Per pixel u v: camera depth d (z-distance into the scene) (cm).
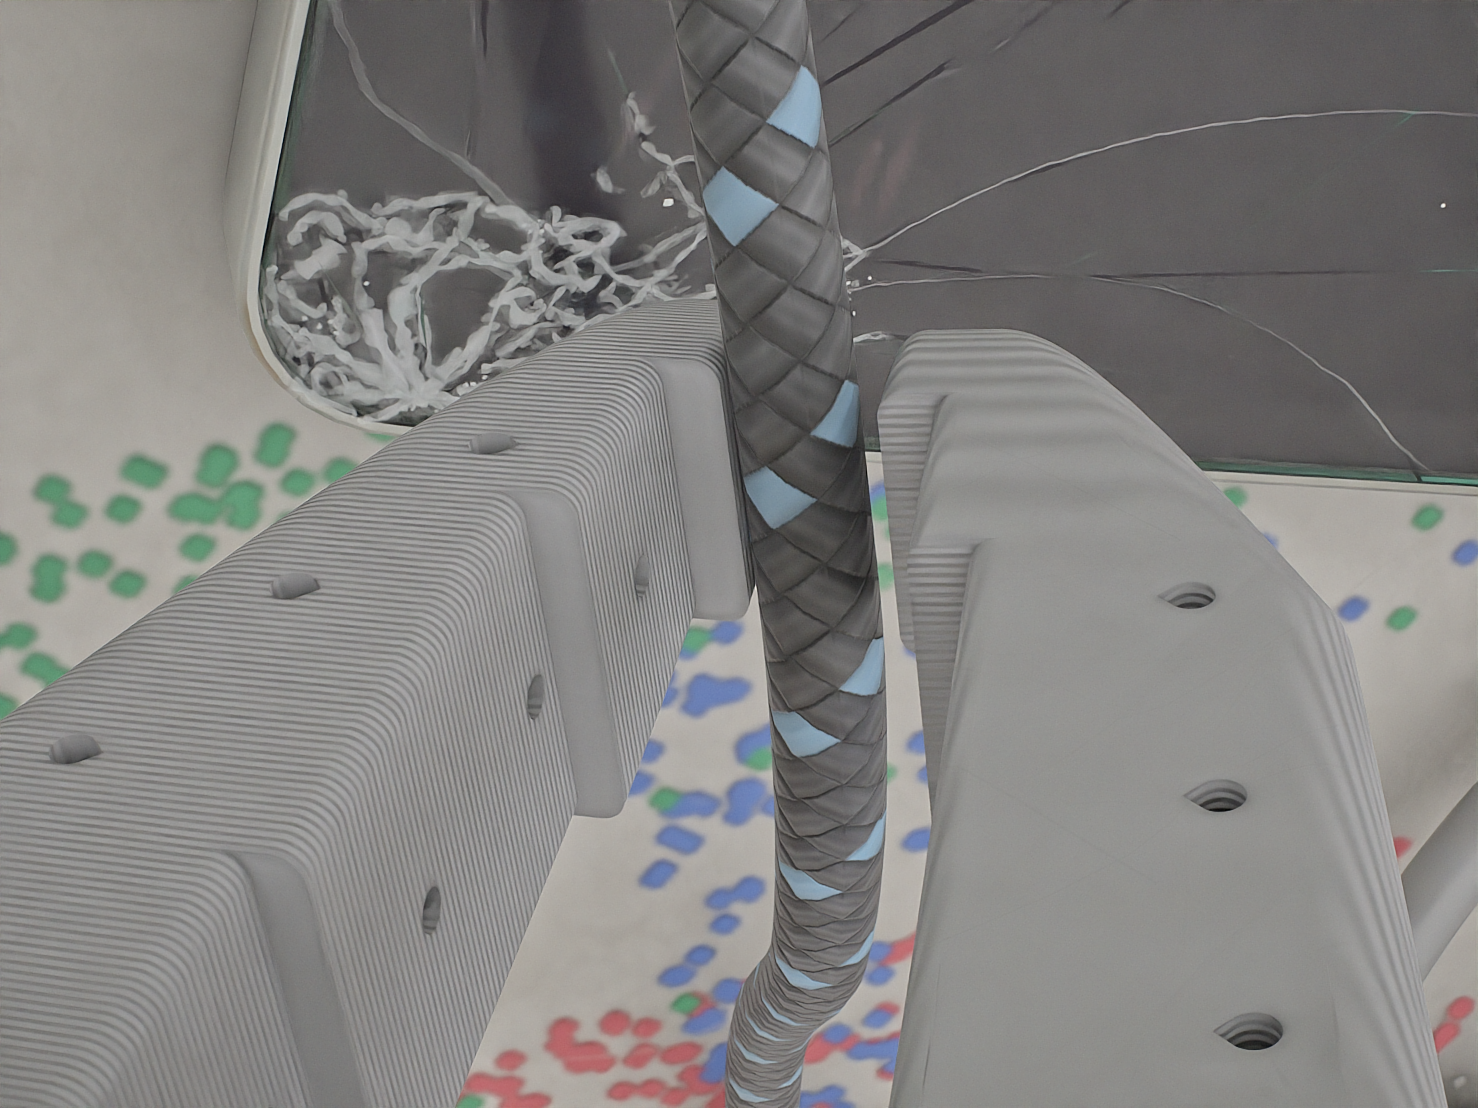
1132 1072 8.1
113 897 9.1
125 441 16.5
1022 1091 8.1
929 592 10.5
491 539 10.6
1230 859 8.8
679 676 18.4
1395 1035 8.2
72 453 16.4
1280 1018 8.3
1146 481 10.5
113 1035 8.6
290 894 9.3
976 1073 8.2
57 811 9.5
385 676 9.9
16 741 9.8
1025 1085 8.1
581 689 11.2
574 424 11.1
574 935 19.5
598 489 11.0
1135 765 9.2
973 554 10.3
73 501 16.6
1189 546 10.1
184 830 9.4
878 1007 20.6
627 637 11.4
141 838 9.3
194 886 9.1
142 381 16.2
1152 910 8.7
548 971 19.7
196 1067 9.0
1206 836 8.9
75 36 14.9
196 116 15.3
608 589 11.2
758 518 11.8
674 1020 20.3
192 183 15.6
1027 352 11.5
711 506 11.9
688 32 10.8
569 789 11.5
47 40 14.9
